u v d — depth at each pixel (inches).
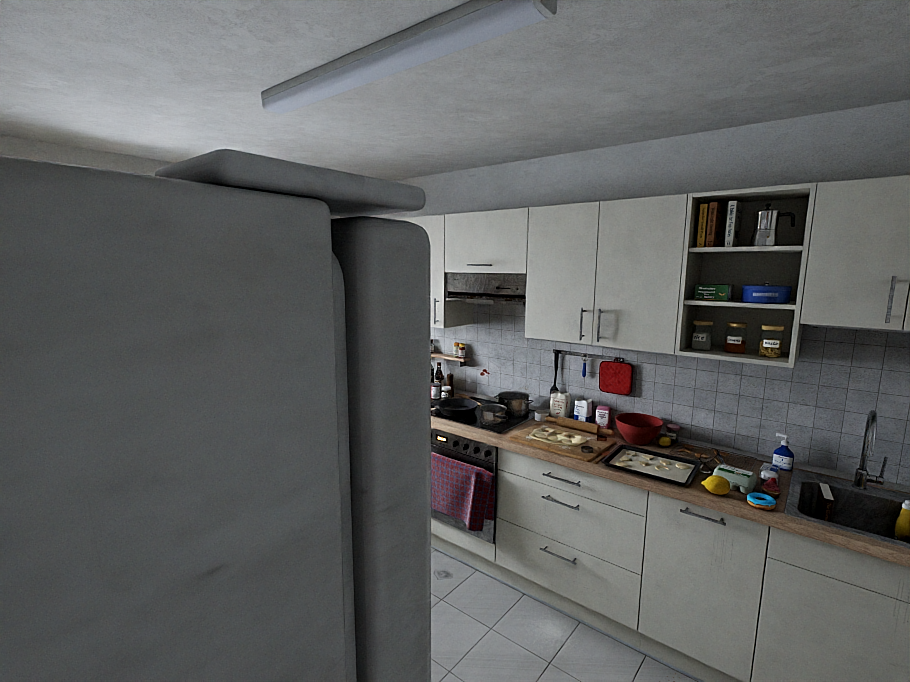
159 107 77.87
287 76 64.78
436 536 120.34
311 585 7.84
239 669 6.97
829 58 58.14
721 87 67.66
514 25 45.66
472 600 102.33
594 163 103.46
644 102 73.98
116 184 5.18
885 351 76.85
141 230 5.40
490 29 46.45
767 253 84.65
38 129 91.03
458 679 82.70
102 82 67.36
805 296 72.49
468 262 112.37
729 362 91.28
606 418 105.16
